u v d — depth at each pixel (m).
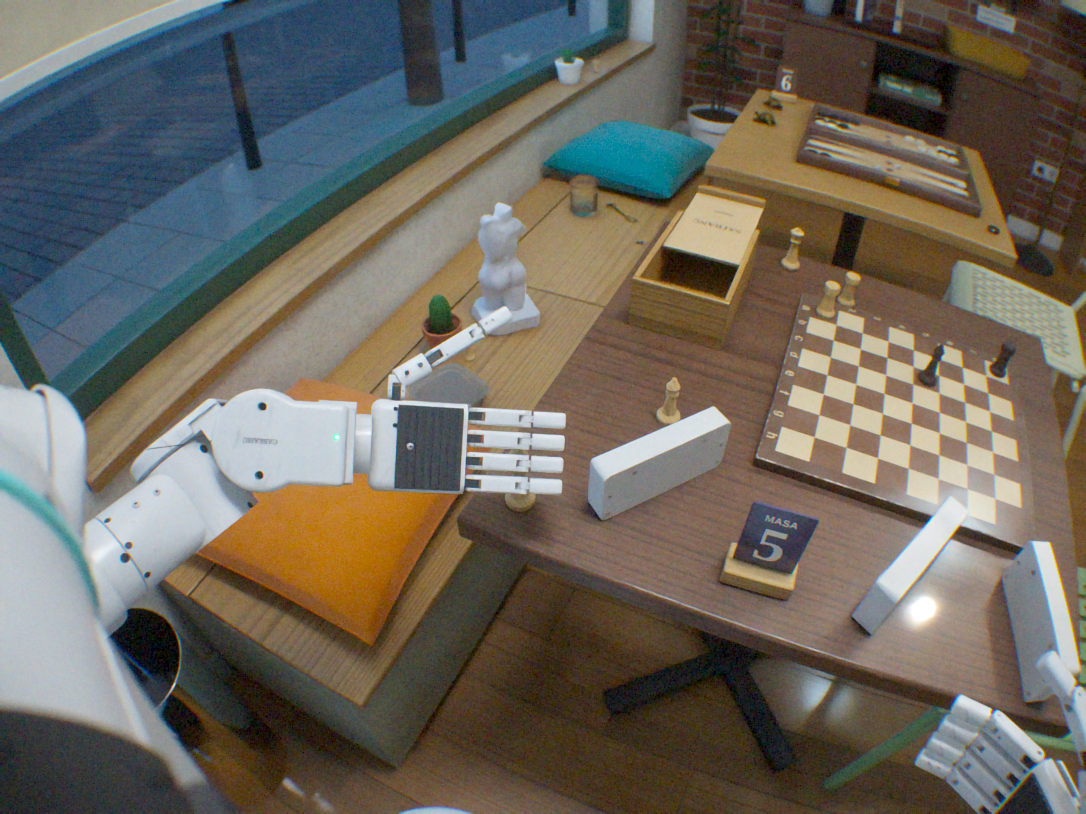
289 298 1.146
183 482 0.494
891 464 0.676
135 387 0.987
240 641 0.975
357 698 0.849
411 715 1.088
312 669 0.880
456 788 1.123
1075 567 0.562
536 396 1.277
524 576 1.470
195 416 0.498
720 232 0.932
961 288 1.511
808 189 1.220
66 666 0.091
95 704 0.091
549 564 0.639
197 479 0.499
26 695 0.076
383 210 1.378
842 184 1.241
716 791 1.092
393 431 0.562
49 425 0.198
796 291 0.945
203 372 1.006
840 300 0.917
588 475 0.702
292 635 0.919
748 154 1.336
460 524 0.668
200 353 1.043
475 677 1.295
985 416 0.724
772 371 0.814
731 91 3.061
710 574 0.607
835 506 0.656
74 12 0.547
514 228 1.288
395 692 0.993
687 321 0.840
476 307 1.440
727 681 1.229
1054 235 2.567
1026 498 0.624
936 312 0.910
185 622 1.132
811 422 0.728
